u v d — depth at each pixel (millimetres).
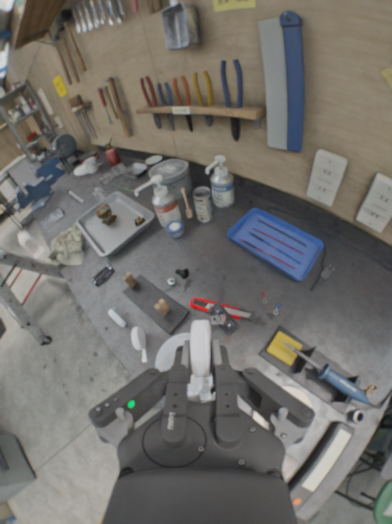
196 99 469
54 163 1447
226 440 67
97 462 836
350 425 239
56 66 761
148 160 774
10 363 1326
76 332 1415
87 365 1246
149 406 116
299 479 196
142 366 401
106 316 488
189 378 141
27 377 1234
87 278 575
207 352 145
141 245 606
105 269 559
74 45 460
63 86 905
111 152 968
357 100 214
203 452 68
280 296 431
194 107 436
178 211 602
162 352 364
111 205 772
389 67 124
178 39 312
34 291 1769
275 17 177
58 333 1436
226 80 342
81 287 560
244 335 400
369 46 121
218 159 510
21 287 1853
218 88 399
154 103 531
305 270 448
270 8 165
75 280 581
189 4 208
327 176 356
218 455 66
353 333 340
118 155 1010
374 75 155
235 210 617
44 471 770
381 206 294
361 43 126
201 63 361
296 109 289
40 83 1073
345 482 508
